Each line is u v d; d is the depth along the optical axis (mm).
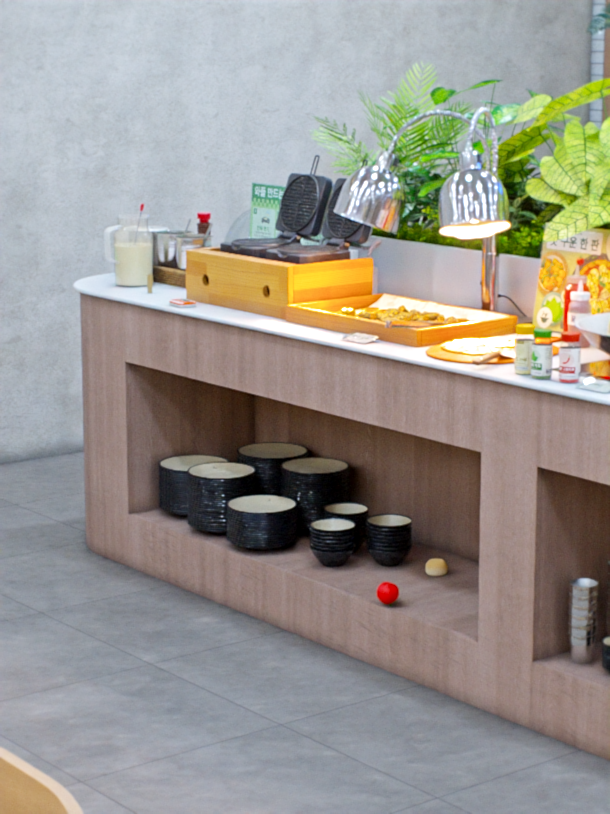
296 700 5135
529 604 4874
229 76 8214
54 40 7662
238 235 8378
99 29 7781
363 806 4452
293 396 5540
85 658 5469
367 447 6131
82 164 7833
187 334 5925
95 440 6434
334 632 5530
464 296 5905
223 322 5733
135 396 6273
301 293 5721
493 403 4883
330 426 6268
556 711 4846
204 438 6475
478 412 4932
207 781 4597
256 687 5234
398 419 5185
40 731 4917
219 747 4809
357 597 5431
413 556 5837
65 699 5145
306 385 5485
